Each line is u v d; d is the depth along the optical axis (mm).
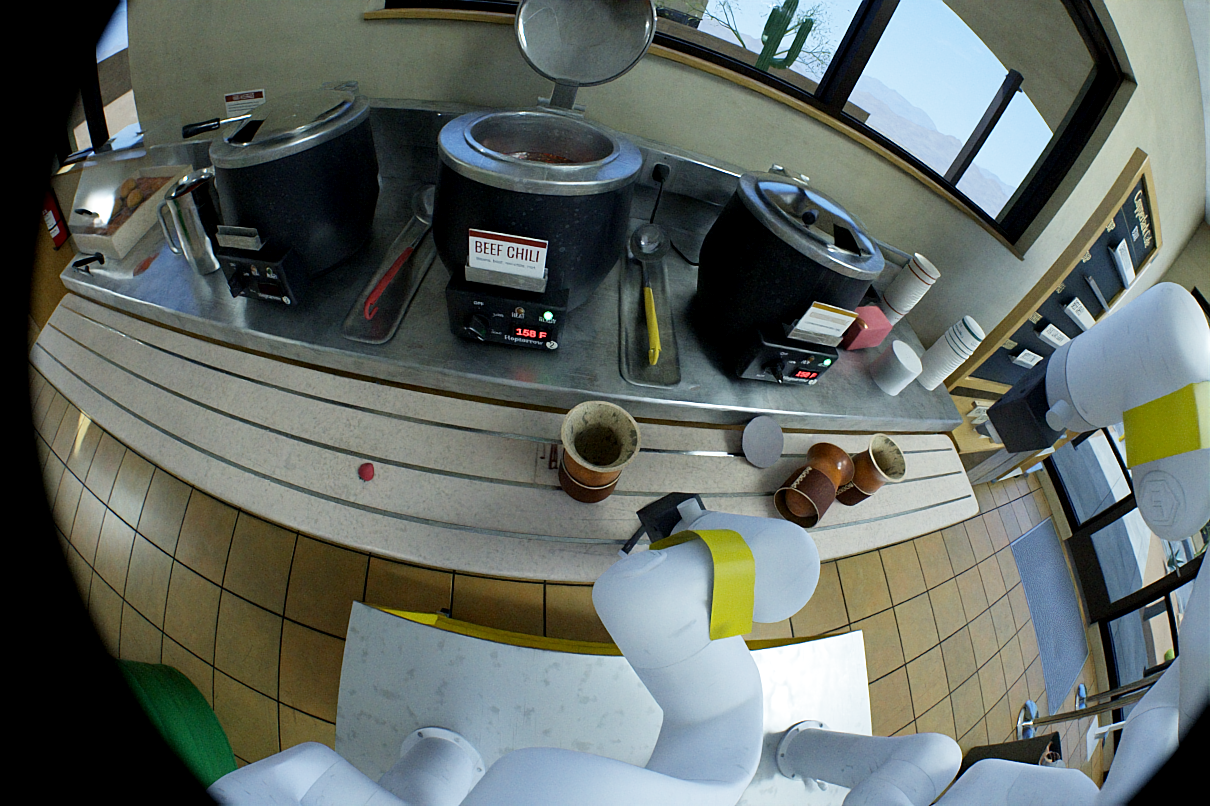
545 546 439
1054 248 1138
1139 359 102
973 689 1010
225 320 345
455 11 504
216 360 345
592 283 561
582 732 349
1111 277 697
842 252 548
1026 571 1646
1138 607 953
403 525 378
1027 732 728
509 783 55
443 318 543
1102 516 1694
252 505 275
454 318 482
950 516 700
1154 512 79
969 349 788
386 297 522
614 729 365
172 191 240
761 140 840
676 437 627
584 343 614
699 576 192
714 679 165
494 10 579
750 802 300
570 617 991
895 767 203
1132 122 591
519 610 949
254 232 307
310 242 403
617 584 189
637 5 495
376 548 342
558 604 1007
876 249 636
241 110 450
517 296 481
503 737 305
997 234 1062
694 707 159
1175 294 81
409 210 679
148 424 198
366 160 454
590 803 52
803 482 550
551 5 472
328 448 386
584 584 1084
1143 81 438
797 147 856
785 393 697
